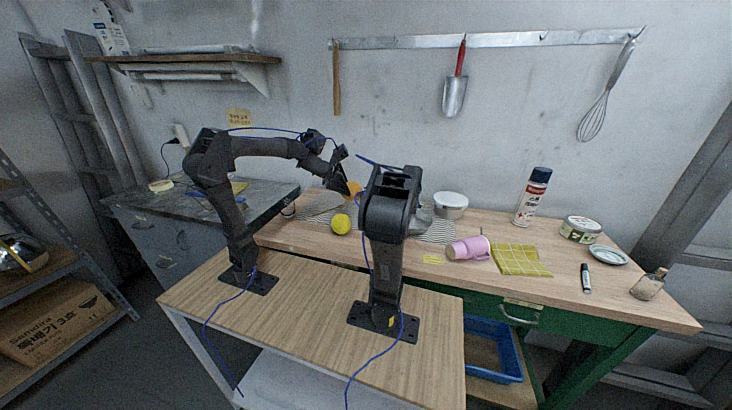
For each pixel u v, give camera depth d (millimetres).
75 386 1196
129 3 1026
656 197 850
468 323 1342
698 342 814
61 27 1189
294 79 997
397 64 865
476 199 1042
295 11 869
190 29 1012
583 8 669
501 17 725
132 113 1351
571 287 656
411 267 722
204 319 627
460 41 779
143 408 1119
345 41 871
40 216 1354
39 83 1228
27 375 1114
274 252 860
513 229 906
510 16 718
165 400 1147
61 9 1137
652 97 722
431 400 469
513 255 758
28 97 1252
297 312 642
